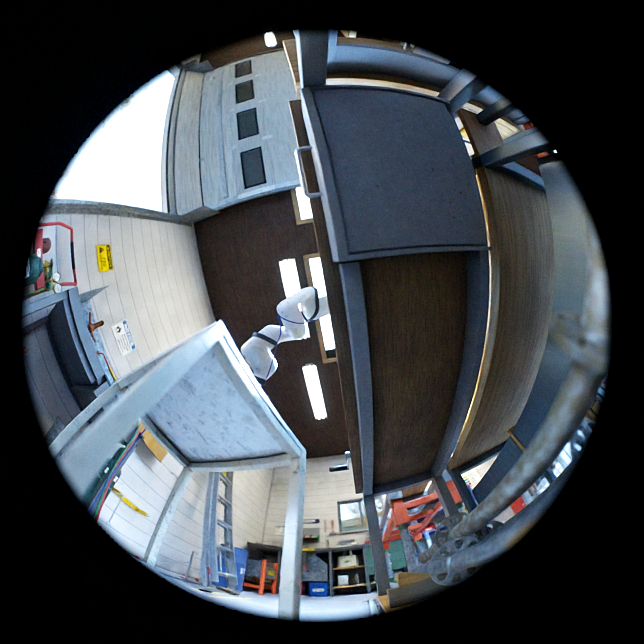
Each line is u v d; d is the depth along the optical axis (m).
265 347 0.724
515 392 0.538
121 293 1.245
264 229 2.648
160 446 1.263
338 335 0.509
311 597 0.792
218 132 1.843
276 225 2.634
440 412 0.610
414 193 0.297
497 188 0.312
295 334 0.784
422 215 0.311
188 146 1.791
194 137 1.800
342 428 3.828
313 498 3.098
